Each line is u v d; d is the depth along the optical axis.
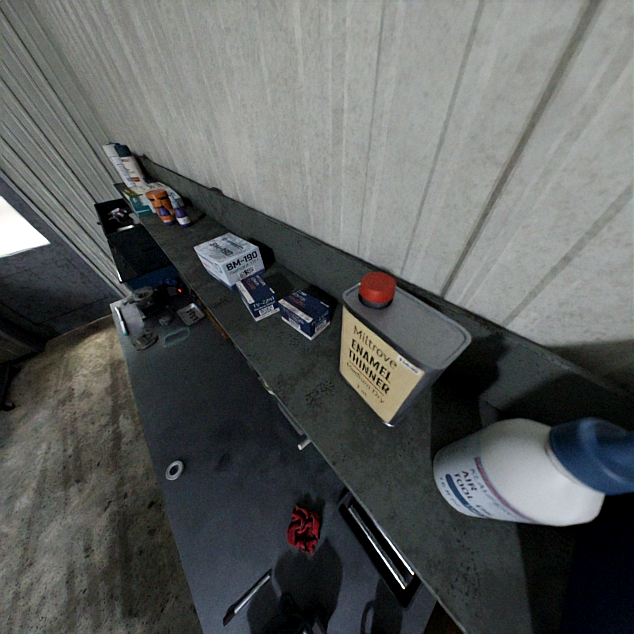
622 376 0.204
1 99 1.475
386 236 0.327
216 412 0.996
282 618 0.571
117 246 1.505
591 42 0.122
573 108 0.139
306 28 0.251
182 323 1.417
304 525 0.700
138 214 0.845
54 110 1.651
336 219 0.375
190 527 0.719
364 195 0.314
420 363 0.157
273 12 0.270
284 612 0.576
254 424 0.954
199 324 1.406
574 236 0.182
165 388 1.088
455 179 0.224
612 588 0.151
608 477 0.097
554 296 0.211
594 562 0.171
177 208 0.710
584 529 0.195
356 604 0.597
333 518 0.728
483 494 0.158
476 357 0.265
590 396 0.195
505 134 0.181
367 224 0.337
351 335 0.228
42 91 1.572
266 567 0.652
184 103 0.583
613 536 0.172
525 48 0.150
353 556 0.664
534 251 0.207
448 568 0.187
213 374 1.139
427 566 0.188
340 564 0.653
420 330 0.179
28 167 1.701
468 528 0.204
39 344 2.367
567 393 0.208
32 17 1.397
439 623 0.639
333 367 0.336
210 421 0.967
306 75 0.283
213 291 0.484
